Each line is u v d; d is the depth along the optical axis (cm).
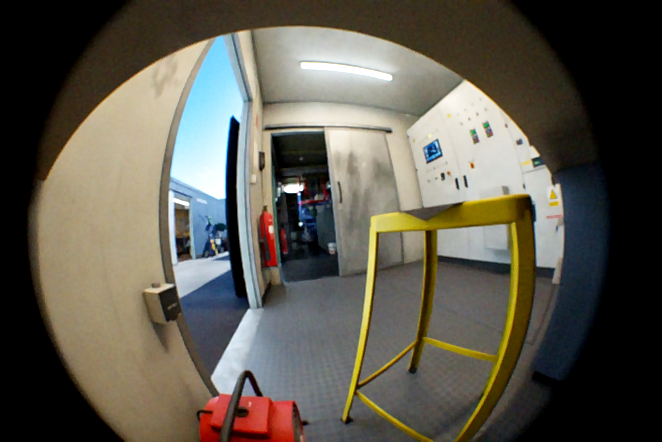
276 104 212.5
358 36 103.0
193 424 13.3
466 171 139.1
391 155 234.8
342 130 219.3
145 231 25.5
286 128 212.9
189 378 24.2
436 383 34.4
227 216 158.7
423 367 45.8
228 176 159.5
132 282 18.8
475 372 28.9
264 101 204.4
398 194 232.6
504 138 79.4
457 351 31.3
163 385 14.4
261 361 64.0
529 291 6.8
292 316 115.9
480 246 129.0
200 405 21.1
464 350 29.2
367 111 233.9
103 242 12.6
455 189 160.7
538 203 56.4
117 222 16.7
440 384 32.9
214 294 161.4
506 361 6.1
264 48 111.3
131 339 13.1
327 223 457.9
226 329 92.2
